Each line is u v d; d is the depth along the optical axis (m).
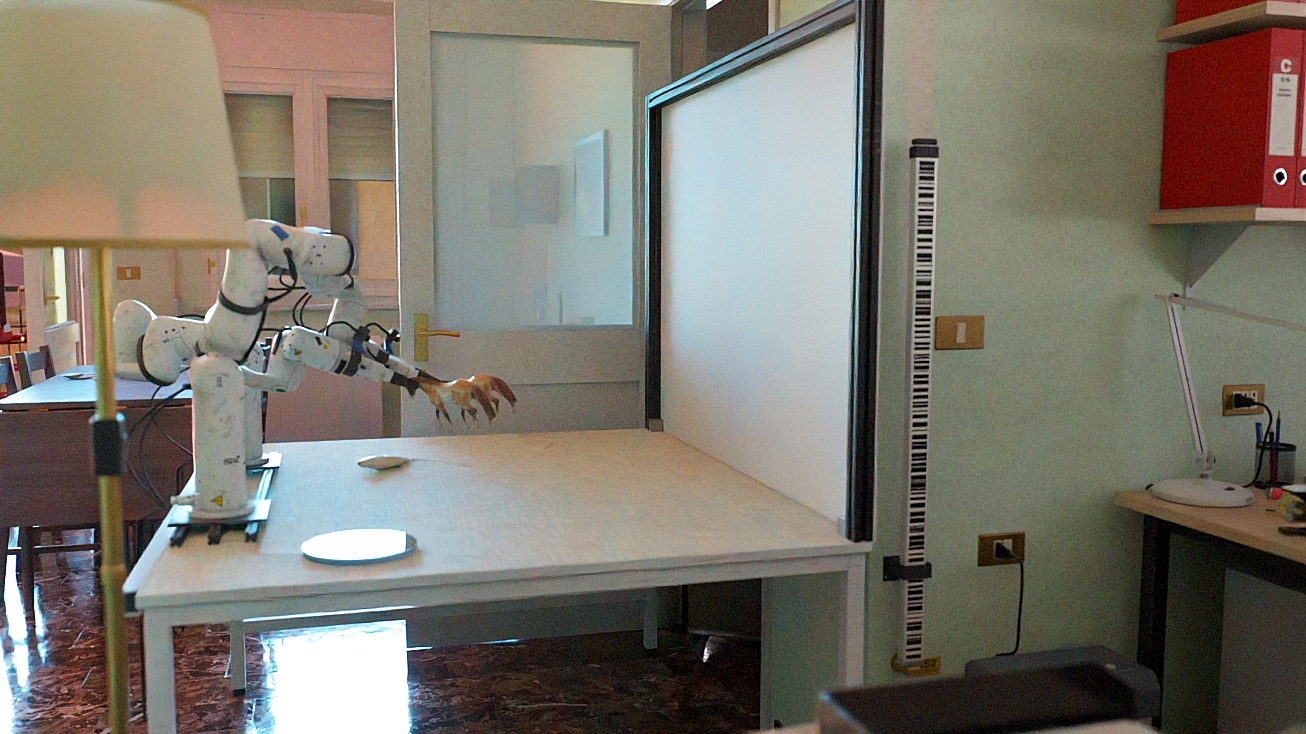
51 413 3.872
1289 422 2.669
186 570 1.920
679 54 3.671
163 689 1.805
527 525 2.248
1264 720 2.310
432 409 3.528
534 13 3.496
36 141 1.140
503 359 3.570
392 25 6.388
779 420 2.562
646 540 2.132
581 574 1.983
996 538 2.459
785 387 2.523
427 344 3.501
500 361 3.569
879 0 2.031
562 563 1.971
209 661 3.484
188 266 6.202
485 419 3.587
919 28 2.301
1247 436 2.637
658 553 2.039
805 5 2.630
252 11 6.167
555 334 3.605
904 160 2.319
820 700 1.018
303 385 6.313
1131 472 2.552
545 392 3.628
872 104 2.056
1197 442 2.423
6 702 3.160
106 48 1.165
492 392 3.585
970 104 2.351
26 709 3.112
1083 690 1.100
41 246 1.134
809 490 2.408
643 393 3.697
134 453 3.959
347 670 3.412
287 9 6.217
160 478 3.991
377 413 6.444
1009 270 2.413
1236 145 2.283
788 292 2.494
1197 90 2.381
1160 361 2.547
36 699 3.182
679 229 3.262
